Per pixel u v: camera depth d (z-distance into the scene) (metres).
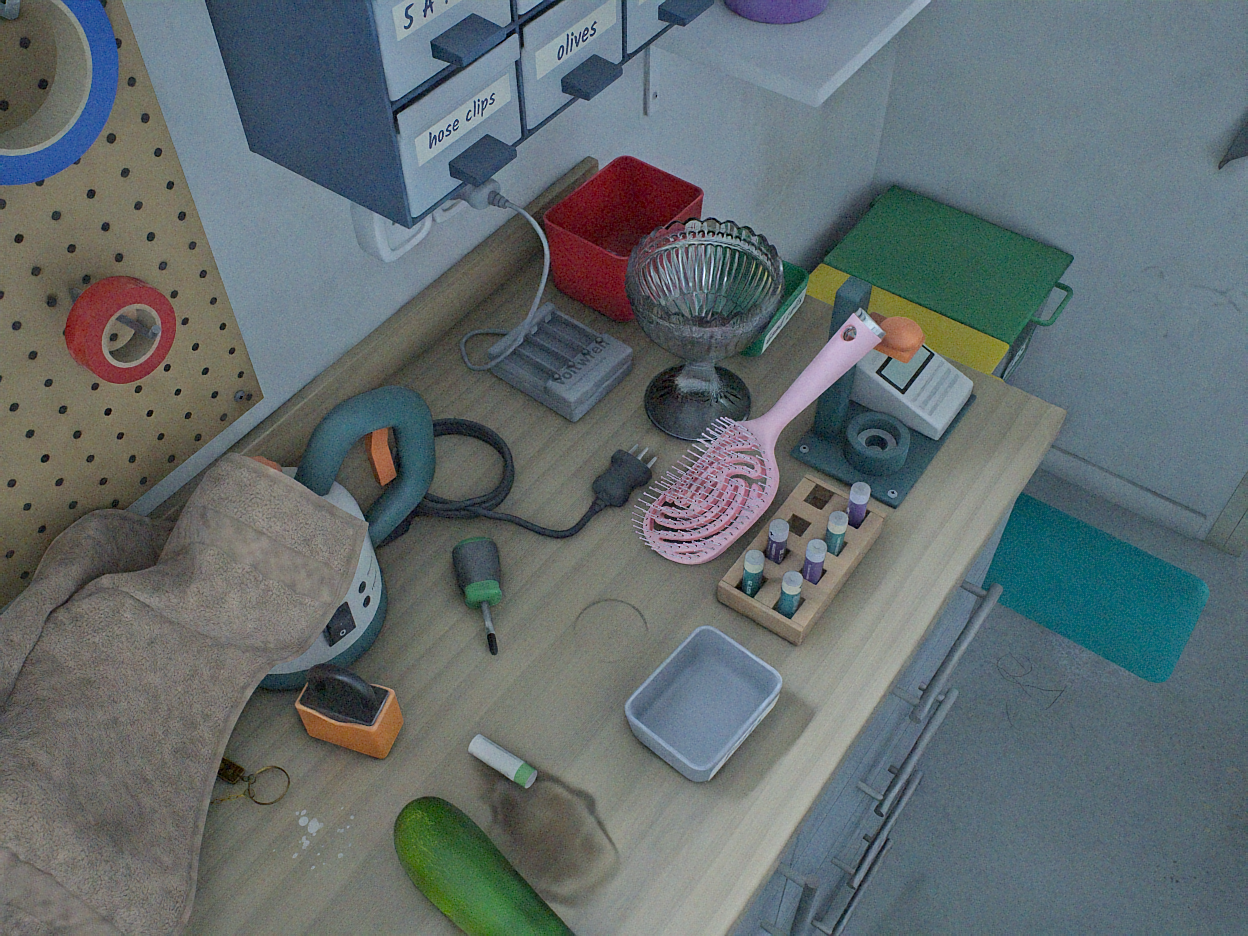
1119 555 1.982
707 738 0.817
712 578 0.907
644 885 0.756
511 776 0.793
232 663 0.793
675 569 0.913
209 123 0.775
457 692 0.846
